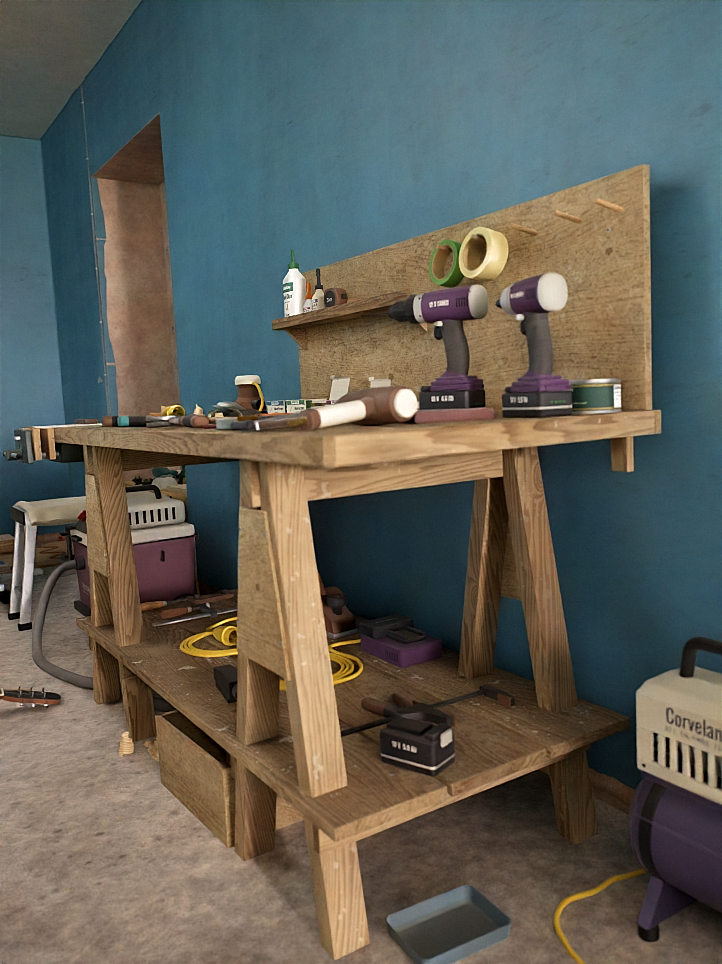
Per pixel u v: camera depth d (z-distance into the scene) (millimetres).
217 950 1376
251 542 1441
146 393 4821
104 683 2535
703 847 1255
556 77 1719
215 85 3115
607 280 1560
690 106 1469
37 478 5565
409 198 2177
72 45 4068
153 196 4778
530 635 1690
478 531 1797
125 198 4692
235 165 3037
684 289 1512
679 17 1471
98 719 2418
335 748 1385
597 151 1648
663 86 1510
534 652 1685
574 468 1778
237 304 3138
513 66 1819
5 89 4582
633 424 1467
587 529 1763
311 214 2611
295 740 1385
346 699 1781
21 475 5509
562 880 1523
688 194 1487
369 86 2281
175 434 1604
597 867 1559
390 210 2253
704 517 1522
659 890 1356
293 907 1481
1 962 1376
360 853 1644
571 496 1793
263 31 2760
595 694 1790
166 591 3302
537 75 1763
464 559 2126
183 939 1409
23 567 3438
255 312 3015
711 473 1501
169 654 2165
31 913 1504
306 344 2554
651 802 1347
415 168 2144
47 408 5574
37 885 1591
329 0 2408
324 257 2569
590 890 1475
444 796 1367
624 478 1667
